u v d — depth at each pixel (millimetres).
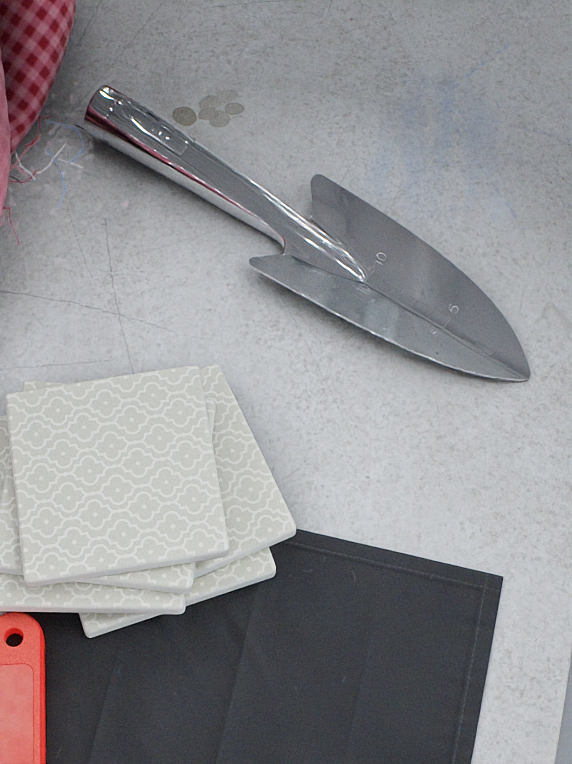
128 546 898
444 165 1047
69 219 1030
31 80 1035
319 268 1011
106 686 912
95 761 896
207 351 993
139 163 1046
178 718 905
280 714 906
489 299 998
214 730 903
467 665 917
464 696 910
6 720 895
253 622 926
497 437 972
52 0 1034
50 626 925
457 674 915
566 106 1066
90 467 916
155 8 1097
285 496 957
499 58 1081
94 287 1011
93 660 918
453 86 1072
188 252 1020
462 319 999
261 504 935
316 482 961
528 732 904
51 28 1036
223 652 920
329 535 948
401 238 1013
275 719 905
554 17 1096
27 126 1036
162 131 1022
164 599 904
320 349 994
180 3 1098
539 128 1059
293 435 972
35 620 917
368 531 949
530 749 900
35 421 927
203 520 904
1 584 908
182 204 1034
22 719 895
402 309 1002
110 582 902
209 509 906
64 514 905
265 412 978
